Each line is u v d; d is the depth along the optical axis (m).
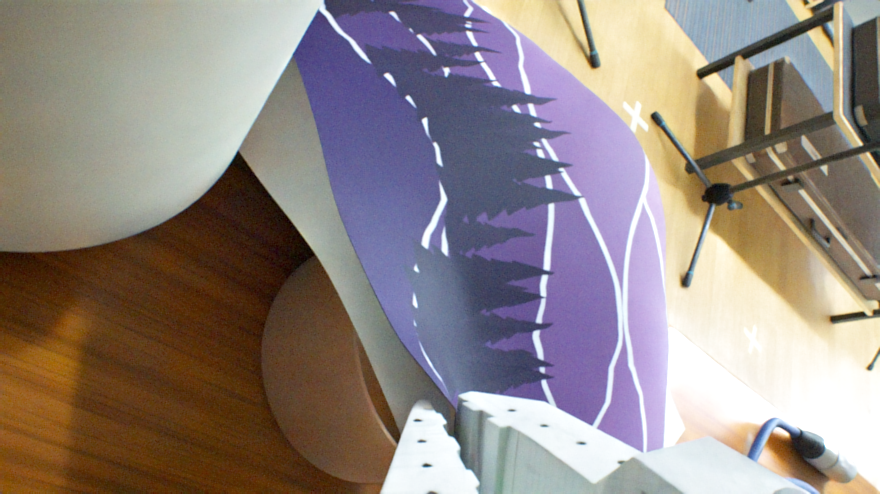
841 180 2.447
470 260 0.175
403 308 0.154
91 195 0.121
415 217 0.169
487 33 0.213
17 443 0.160
